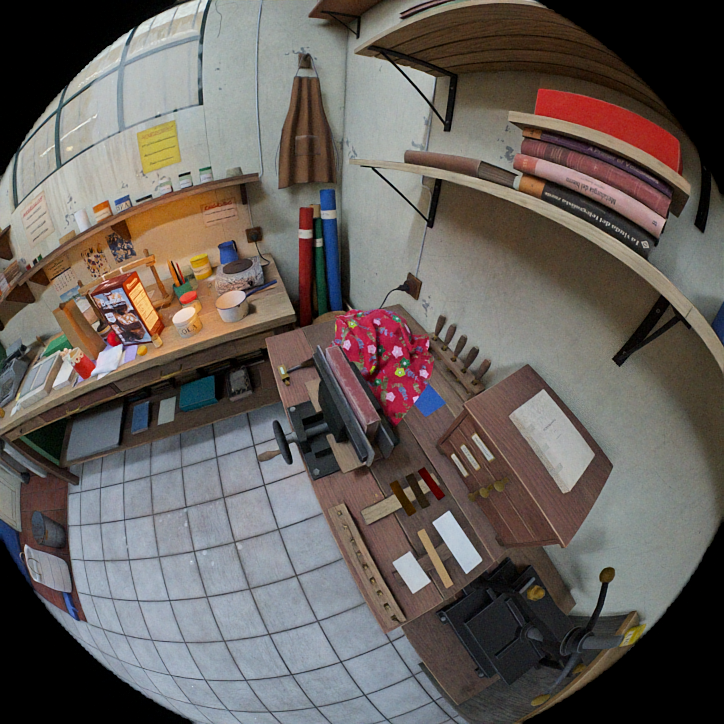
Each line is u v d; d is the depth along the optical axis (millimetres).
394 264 993
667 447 190
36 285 510
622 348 286
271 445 1402
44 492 652
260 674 428
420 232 767
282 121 774
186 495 1092
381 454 520
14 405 362
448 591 344
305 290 1317
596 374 357
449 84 359
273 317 850
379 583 354
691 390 143
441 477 542
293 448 1403
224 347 878
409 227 810
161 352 701
